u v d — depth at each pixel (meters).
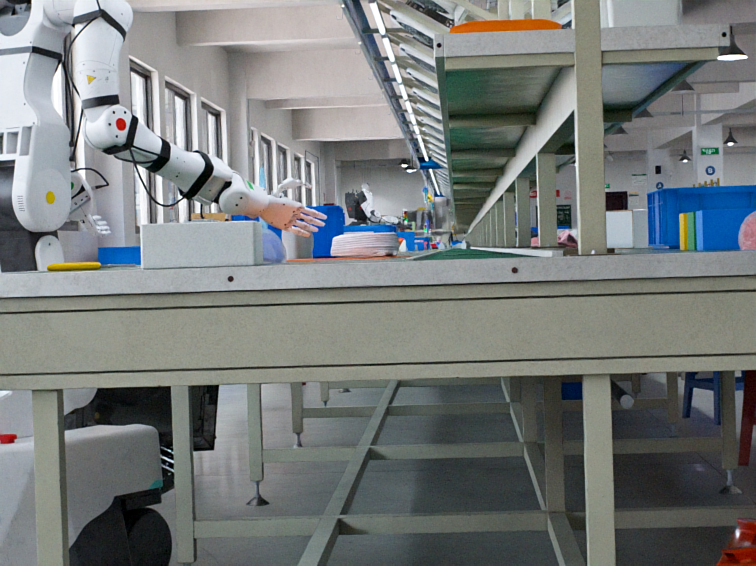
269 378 2.497
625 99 3.438
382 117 32.274
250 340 2.499
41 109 3.803
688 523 3.705
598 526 2.497
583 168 2.484
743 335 2.462
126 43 14.890
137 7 14.586
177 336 2.504
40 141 3.770
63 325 2.512
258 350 2.499
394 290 2.485
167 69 18.401
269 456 5.078
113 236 14.543
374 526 3.740
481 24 2.983
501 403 6.358
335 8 18.956
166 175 3.824
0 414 3.606
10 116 3.811
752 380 5.616
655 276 2.453
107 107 3.698
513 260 2.462
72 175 4.151
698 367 2.465
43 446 2.535
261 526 3.753
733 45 18.795
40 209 3.767
